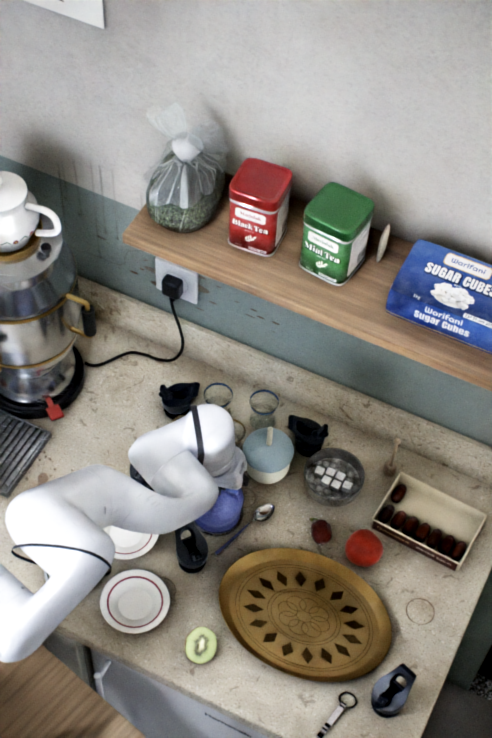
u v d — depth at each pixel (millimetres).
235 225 1729
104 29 1748
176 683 1914
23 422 2177
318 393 2176
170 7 1656
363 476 2086
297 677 1903
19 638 1391
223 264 1746
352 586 2016
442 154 1628
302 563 2038
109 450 2164
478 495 2130
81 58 1818
